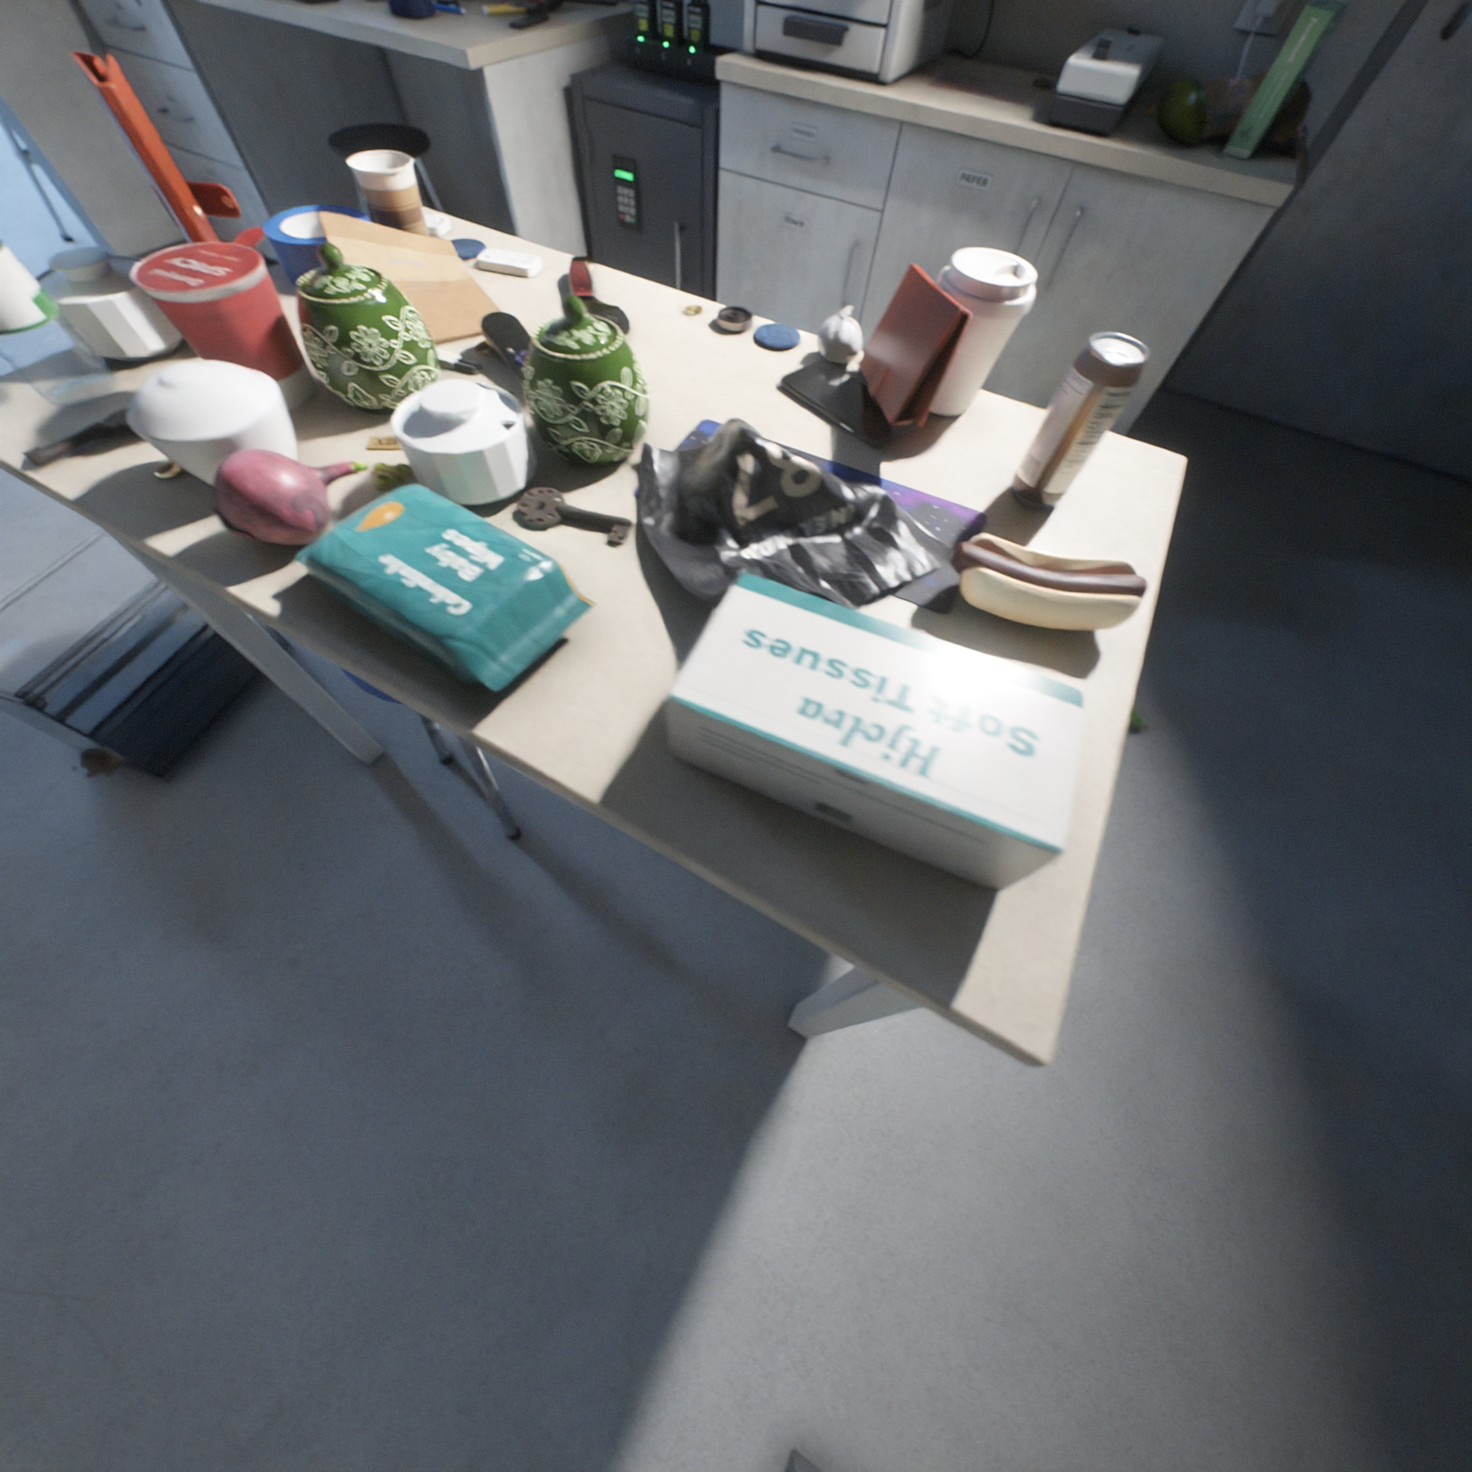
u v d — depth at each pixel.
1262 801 1.216
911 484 0.553
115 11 1.659
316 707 0.979
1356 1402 0.753
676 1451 0.701
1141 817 1.182
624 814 0.362
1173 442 1.912
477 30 1.355
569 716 0.398
